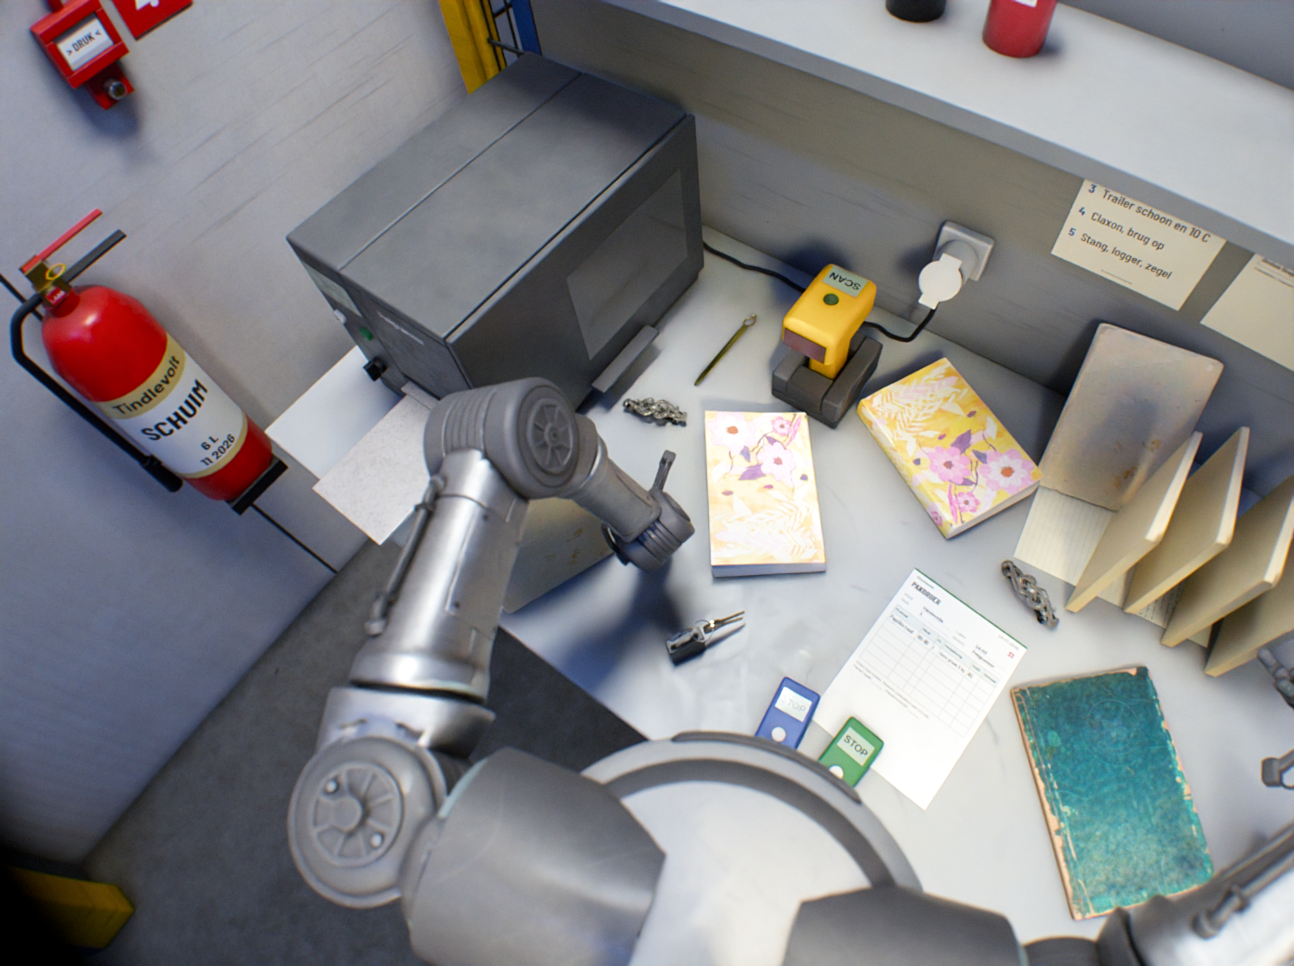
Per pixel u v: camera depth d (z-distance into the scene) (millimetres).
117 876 1452
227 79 1085
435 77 1430
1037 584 844
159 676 1485
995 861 690
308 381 1513
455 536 447
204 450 1175
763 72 893
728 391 1002
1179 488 676
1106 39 601
